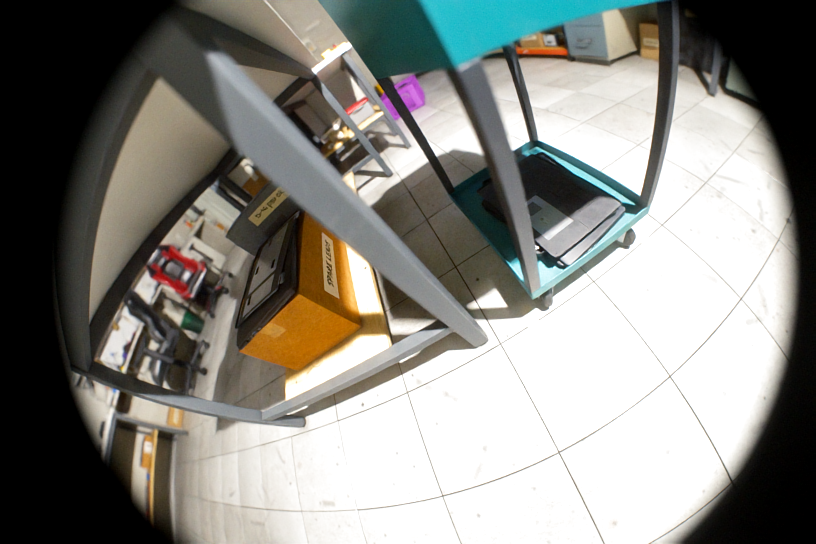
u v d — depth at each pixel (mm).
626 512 218
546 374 465
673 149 518
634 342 391
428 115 1689
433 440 502
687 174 459
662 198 487
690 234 401
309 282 477
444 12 104
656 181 323
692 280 360
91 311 222
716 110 441
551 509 297
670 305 374
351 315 554
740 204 319
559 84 1076
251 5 135
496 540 300
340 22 283
